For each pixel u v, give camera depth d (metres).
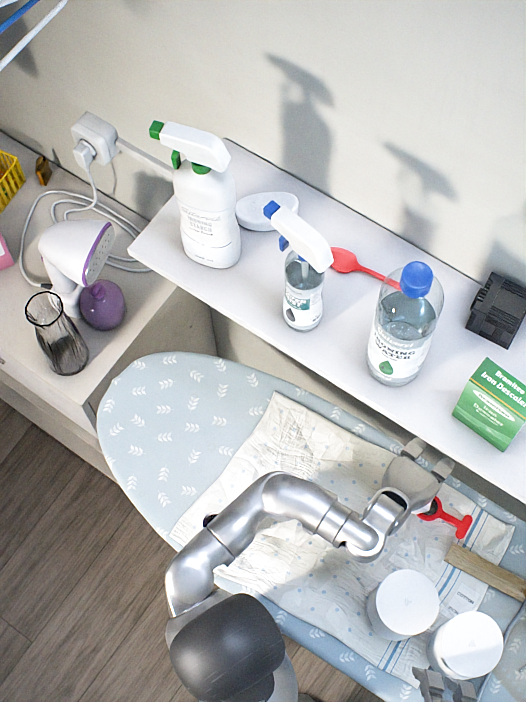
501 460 1.194
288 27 1.095
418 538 1.549
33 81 1.654
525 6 0.846
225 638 1.093
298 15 1.065
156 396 1.658
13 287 1.794
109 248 1.576
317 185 1.359
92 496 2.517
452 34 0.939
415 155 1.154
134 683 2.313
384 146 1.179
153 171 1.661
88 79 1.519
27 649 2.346
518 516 1.937
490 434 1.183
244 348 2.133
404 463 1.433
